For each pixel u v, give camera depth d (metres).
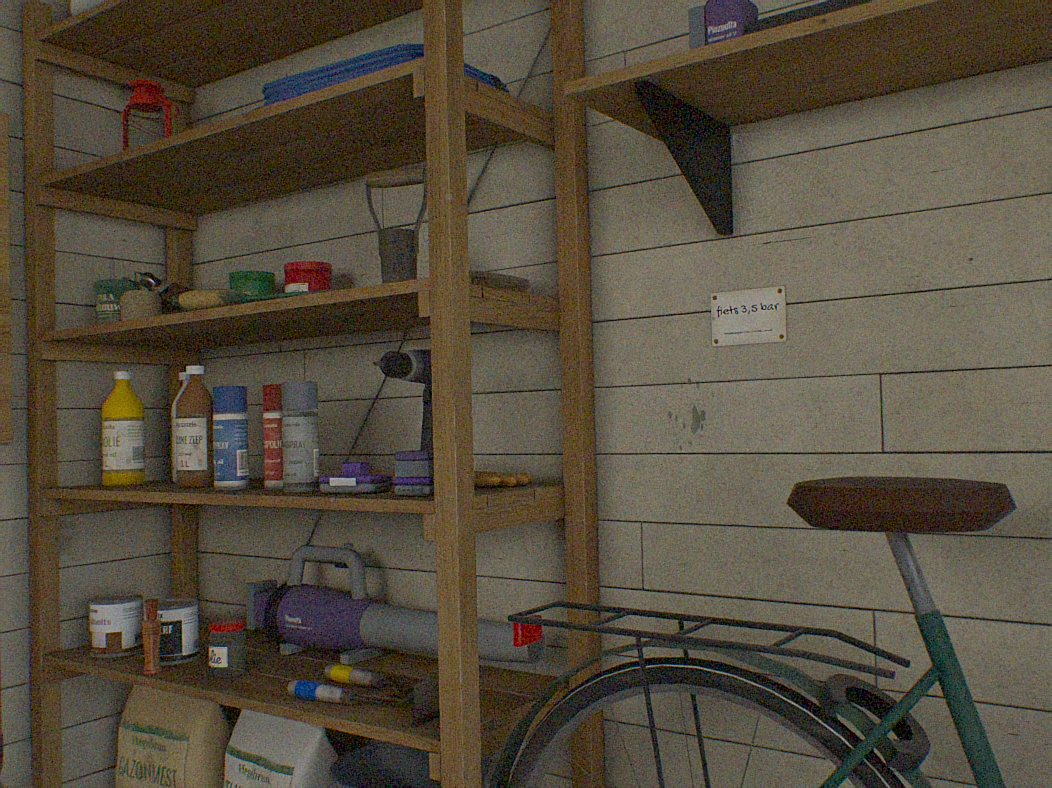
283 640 2.067
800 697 1.223
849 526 1.120
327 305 1.642
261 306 1.714
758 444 1.609
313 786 1.892
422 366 1.583
